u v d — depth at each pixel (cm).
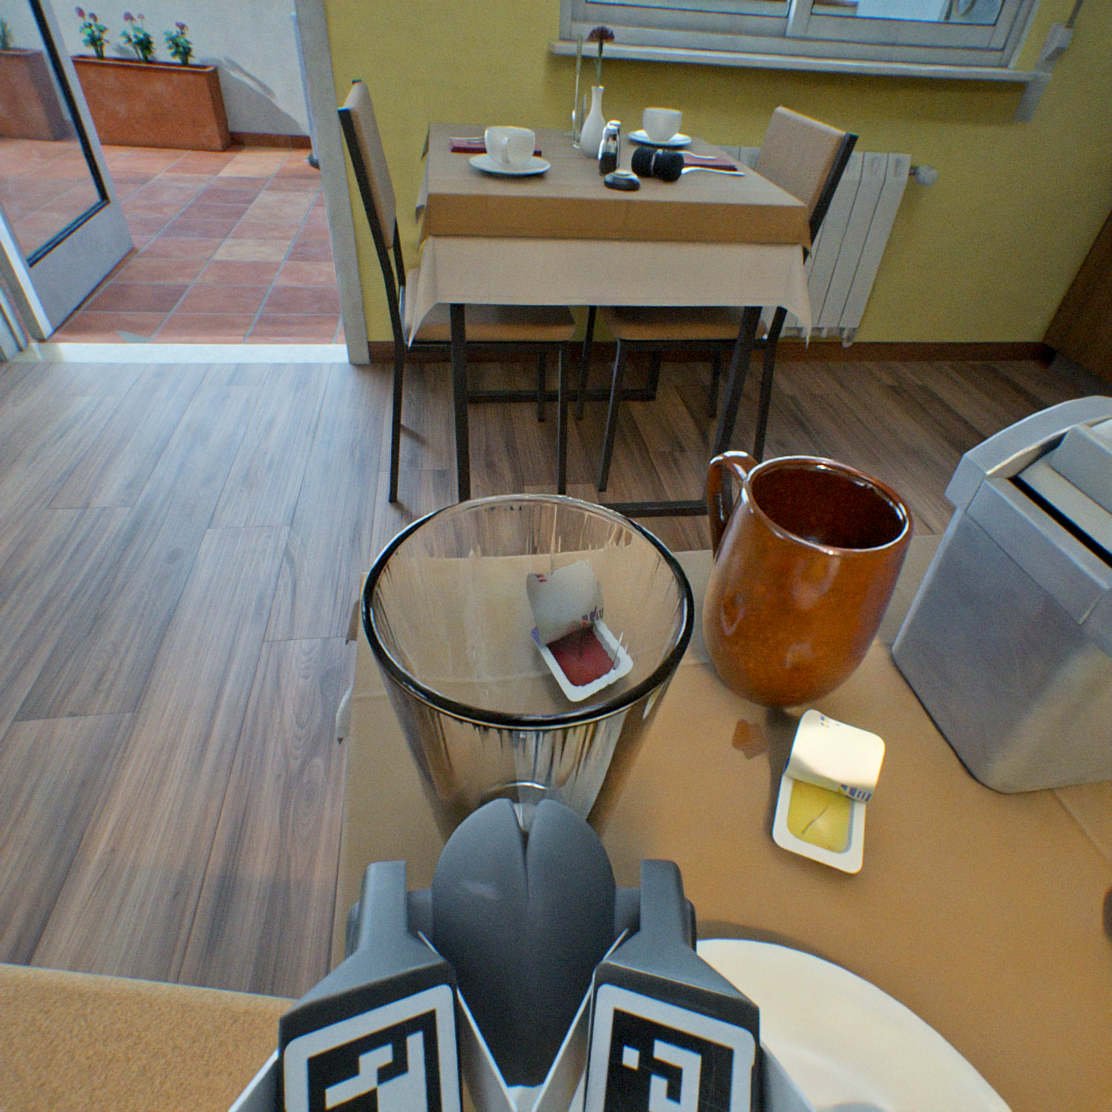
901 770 35.9
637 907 10.6
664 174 137.1
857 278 233.0
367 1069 7.3
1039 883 31.7
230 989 91.7
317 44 180.8
